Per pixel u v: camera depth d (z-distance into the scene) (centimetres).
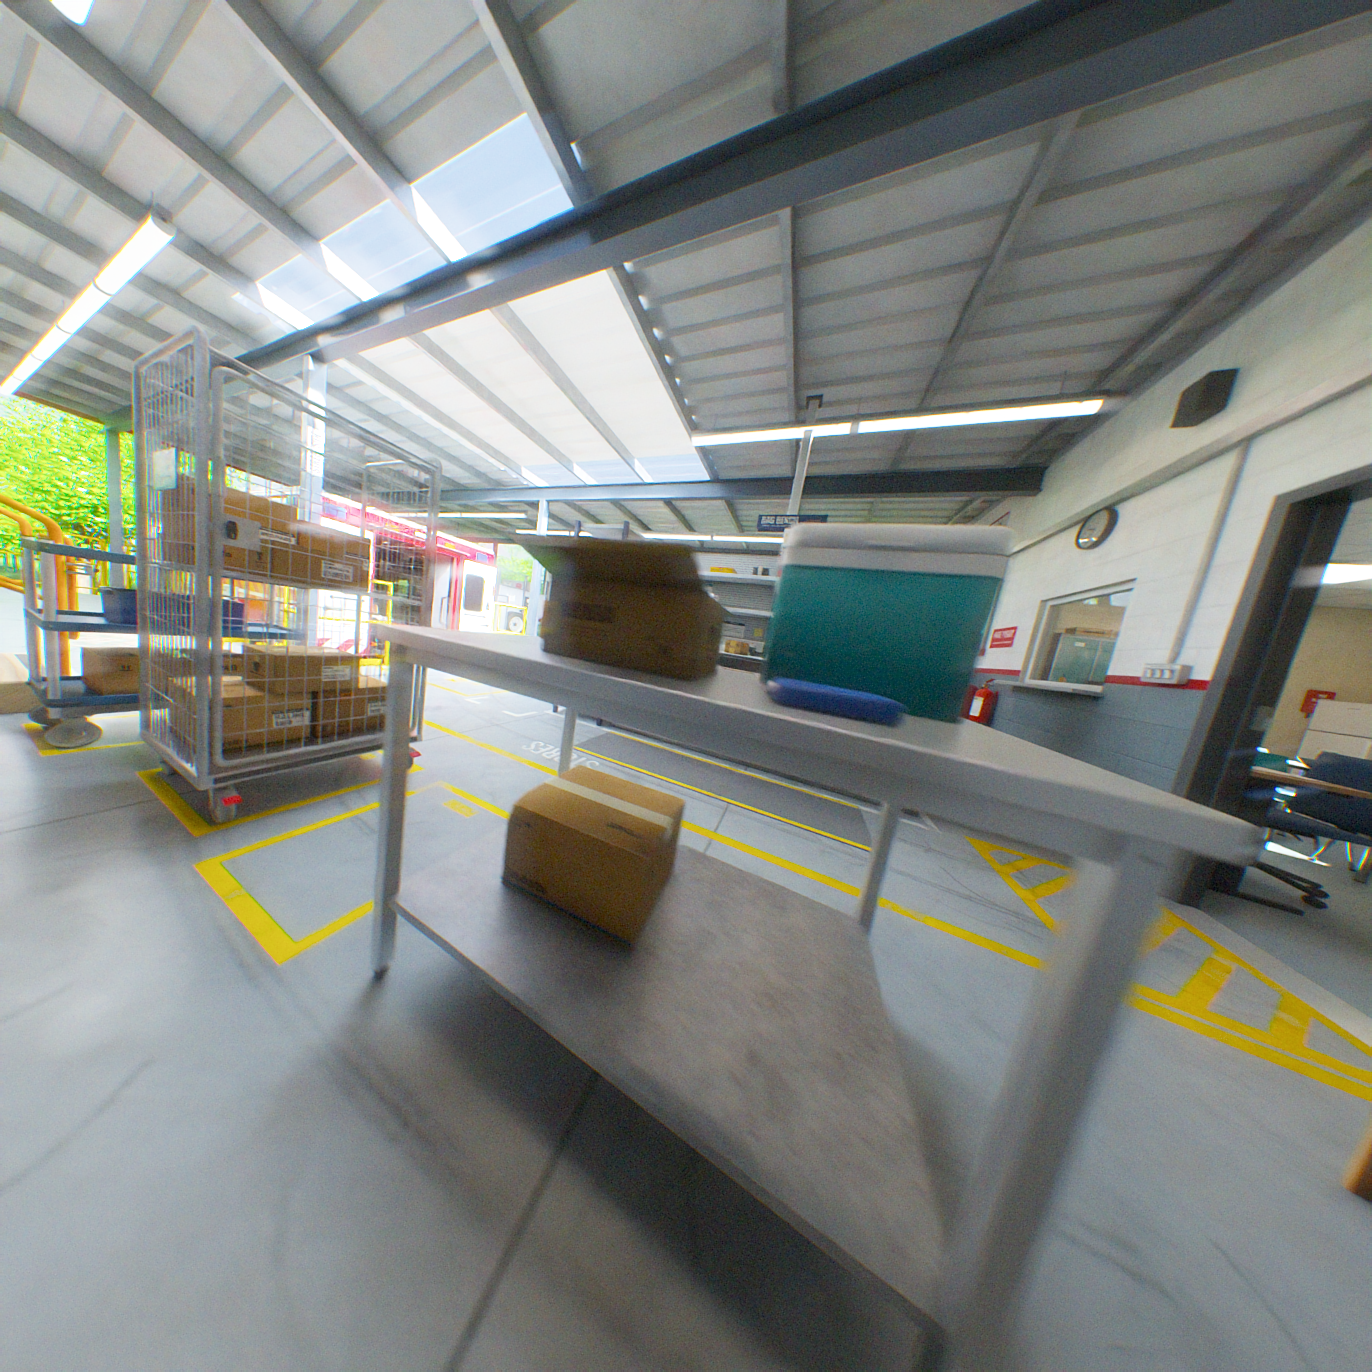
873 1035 62.8
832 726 35.3
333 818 127.5
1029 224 167.3
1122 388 244.6
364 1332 40.4
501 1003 76.4
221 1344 38.5
